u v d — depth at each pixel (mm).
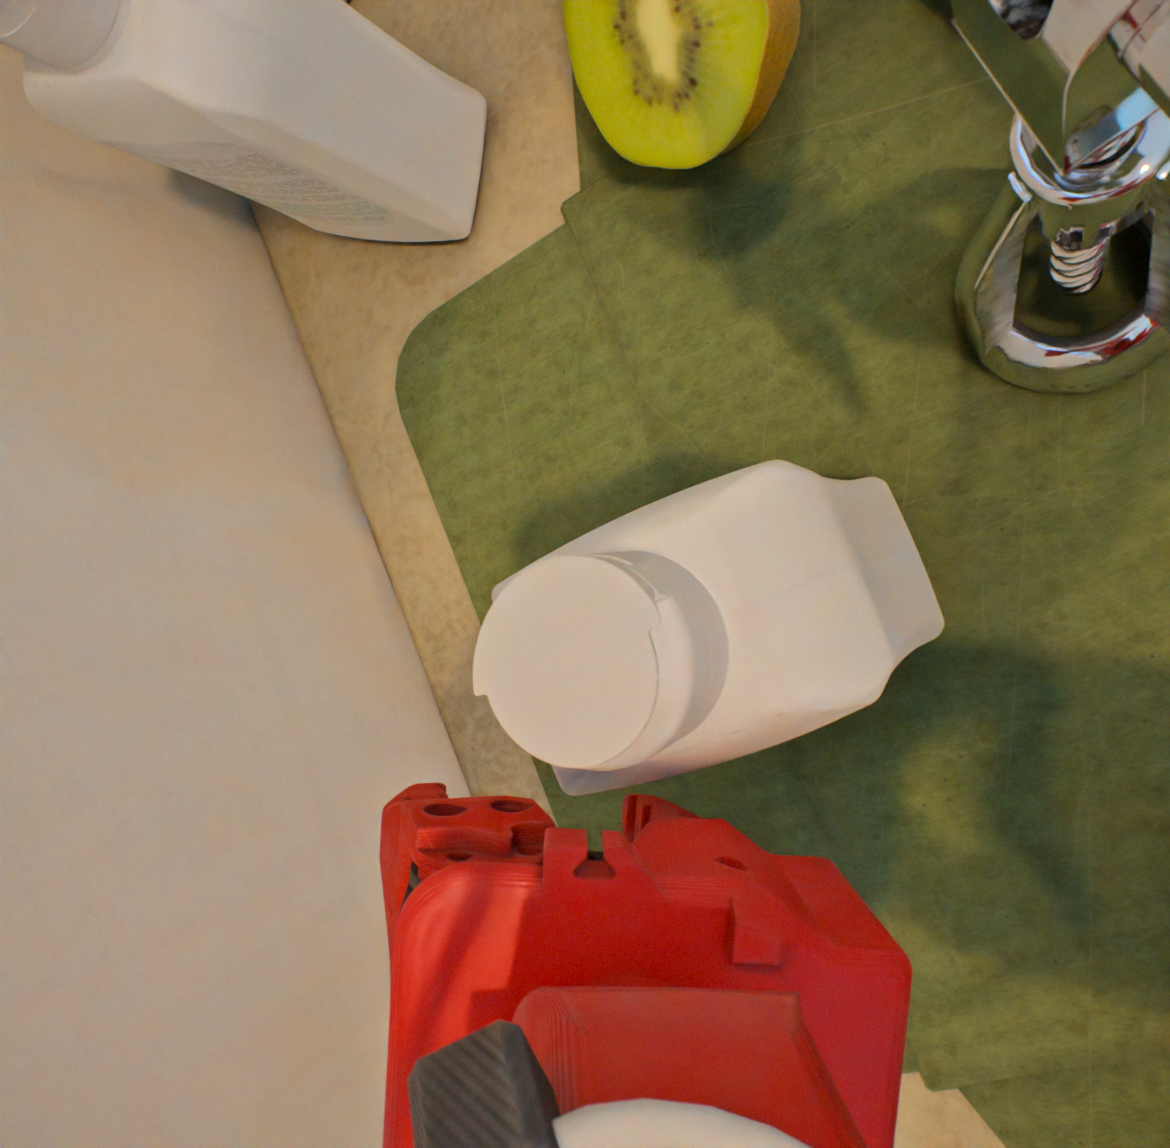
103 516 221
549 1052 76
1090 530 204
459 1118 57
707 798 247
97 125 200
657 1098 68
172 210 285
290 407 295
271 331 302
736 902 113
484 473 271
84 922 181
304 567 272
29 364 220
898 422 220
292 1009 212
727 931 114
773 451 233
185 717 218
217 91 185
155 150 208
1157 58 74
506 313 264
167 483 241
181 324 269
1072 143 91
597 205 250
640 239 245
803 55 224
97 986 178
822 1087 70
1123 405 199
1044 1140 216
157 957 190
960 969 222
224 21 183
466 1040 63
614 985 113
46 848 180
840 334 224
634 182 245
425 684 298
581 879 113
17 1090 161
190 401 260
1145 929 204
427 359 277
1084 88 80
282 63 194
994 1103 220
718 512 132
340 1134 210
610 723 114
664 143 216
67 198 251
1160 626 199
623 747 114
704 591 129
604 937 114
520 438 265
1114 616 203
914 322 217
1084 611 205
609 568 115
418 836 126
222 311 286
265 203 258
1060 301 203
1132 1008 206
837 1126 66
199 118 187
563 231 255
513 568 269
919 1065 228
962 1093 224
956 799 220
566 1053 74
